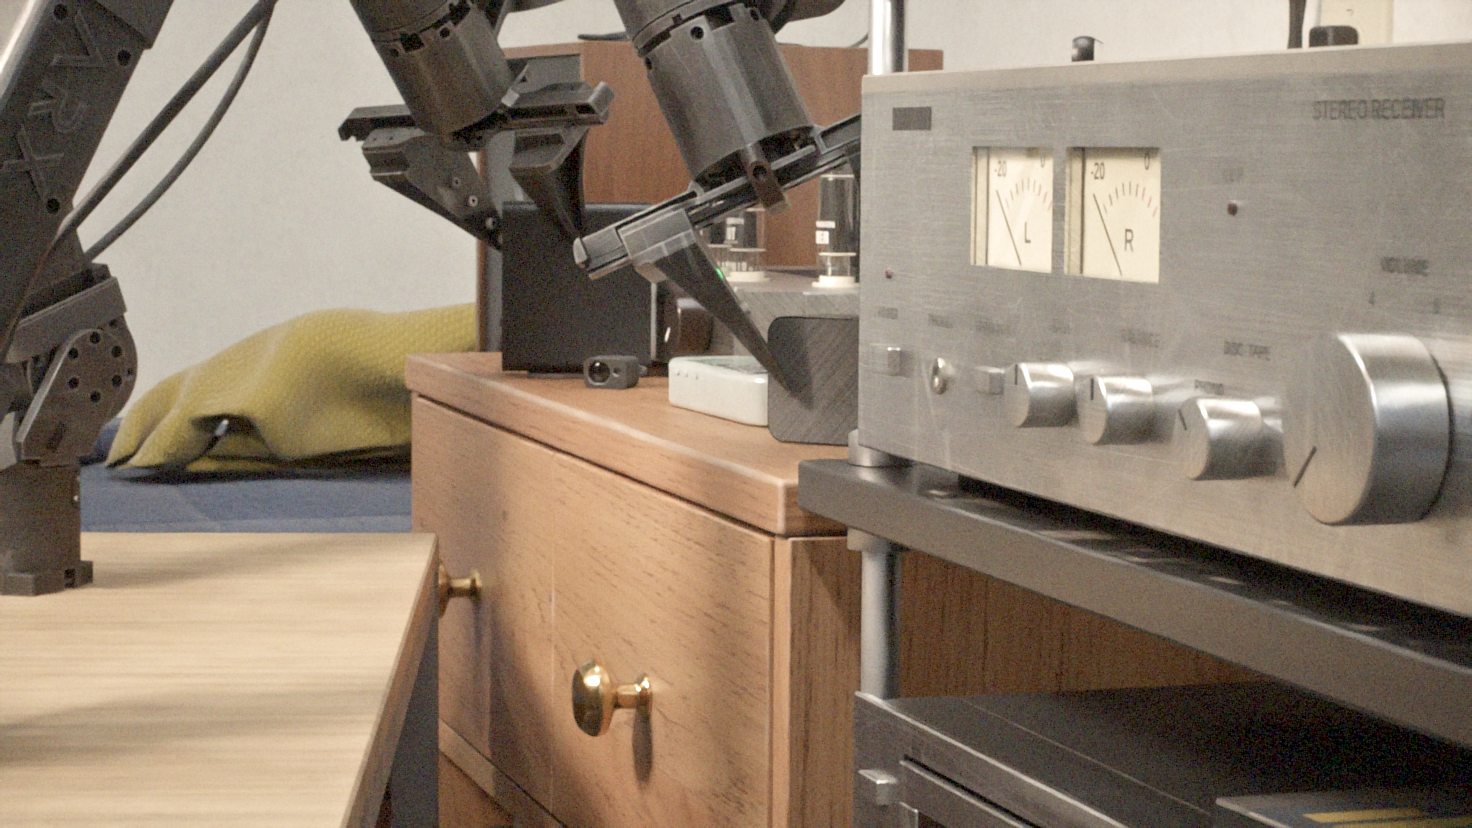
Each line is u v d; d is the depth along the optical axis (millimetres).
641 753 1346
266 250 3089
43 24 1045
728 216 1291
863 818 1082
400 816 1610
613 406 1466
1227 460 785
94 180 3032
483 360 1773
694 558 1262
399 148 1613
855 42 2353
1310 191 761
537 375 1636
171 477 2549
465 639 1691
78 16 1053
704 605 1249
